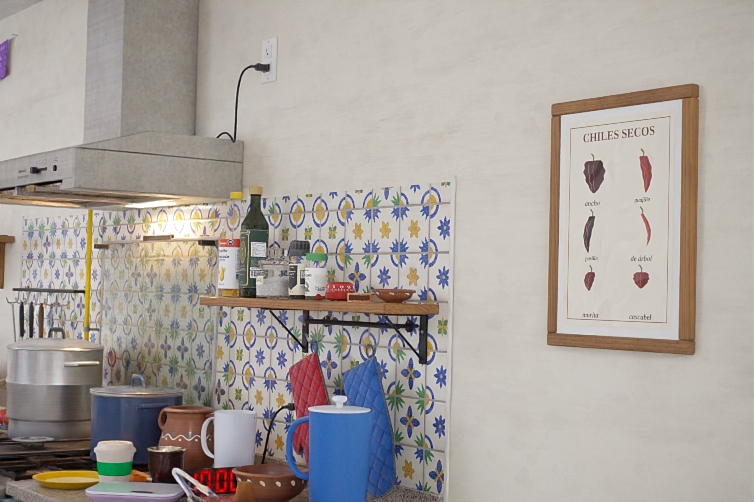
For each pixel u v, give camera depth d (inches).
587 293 90.16
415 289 107.08
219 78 136.43
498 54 99.86
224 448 115.25
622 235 87.65
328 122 119.01
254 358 127.99
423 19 107.83
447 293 103.62
